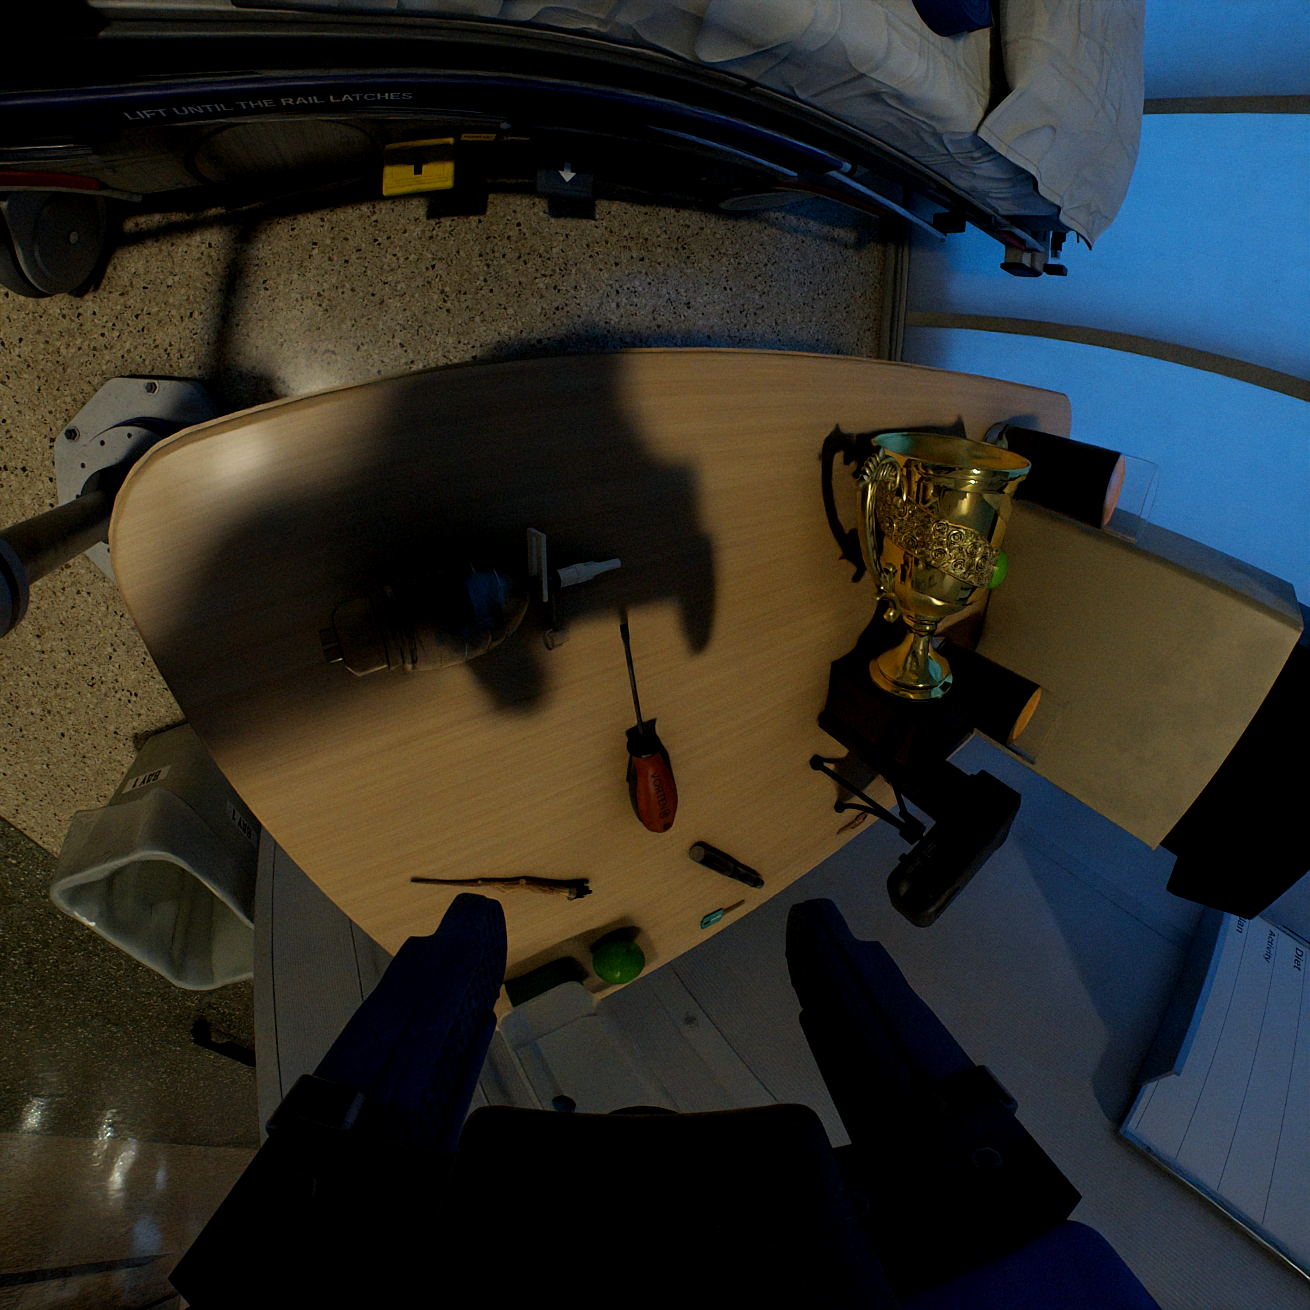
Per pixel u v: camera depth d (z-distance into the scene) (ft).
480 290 2.184
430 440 0.447
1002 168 1.477
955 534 0.759
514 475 0.528
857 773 1.512
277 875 1.607
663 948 1.259
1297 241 1.304
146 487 0.244
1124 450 2.853
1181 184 1.712
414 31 0.523
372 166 1.112
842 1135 1.065
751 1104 1.180
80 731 1.218
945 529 0.760
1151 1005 1.275
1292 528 1.965
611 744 0.801
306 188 1.044
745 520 0.785
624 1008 1.493
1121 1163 0.747
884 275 3.929
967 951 1.711
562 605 0.641
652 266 2.734
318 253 1.503
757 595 0.875
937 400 0.975
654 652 0.780
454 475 0.481
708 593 0.801
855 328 4.019
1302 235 1.261
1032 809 2.395
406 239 1.776
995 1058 1.260
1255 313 1.730
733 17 0.709
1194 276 1.960
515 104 0.827
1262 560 2.195
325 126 0.794
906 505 0.782
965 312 3.484
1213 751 1.024
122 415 1.036
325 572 0.420
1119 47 0.924
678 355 0.593
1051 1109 1.018
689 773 0.968
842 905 1.965
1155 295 2.239
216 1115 2.084
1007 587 1.521
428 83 0.614
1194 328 2.114
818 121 1.324
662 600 0.748
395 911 0.626
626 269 2.645
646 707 0.818
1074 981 1.485
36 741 0.992
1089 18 0.800
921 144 1.416
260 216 1.189
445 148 1.185
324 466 0.380
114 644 1.344
